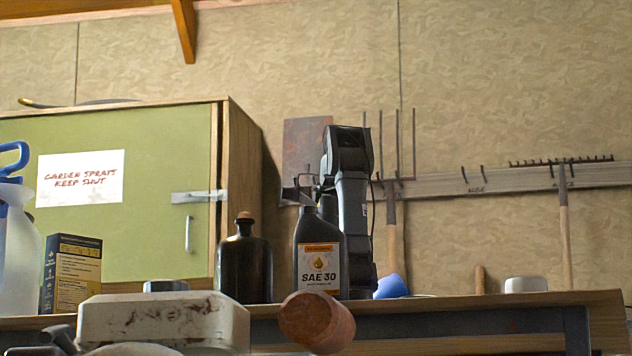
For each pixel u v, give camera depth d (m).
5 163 4.695
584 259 4.552
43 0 5.520
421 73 4.884
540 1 4.864
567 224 4.500
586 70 4.749
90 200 4.580
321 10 5.049
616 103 4.689
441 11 4.939
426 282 4.650
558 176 4.636
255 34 5.080
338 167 2.789
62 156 4.653
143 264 4.468
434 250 4.677
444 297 2.373
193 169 4.530
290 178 4.803
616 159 4.630
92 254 2.778
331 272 2.496
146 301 1.856
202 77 5.076
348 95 4.922
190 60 5.095
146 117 4.627
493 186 4.676
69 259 2.739
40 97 5.205
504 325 2.385
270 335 2.475
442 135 4.796
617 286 4.501
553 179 4.637
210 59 5.091
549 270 4.567
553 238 4.597
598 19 4.795
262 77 5.021
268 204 4.865
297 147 4.834
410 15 4.962
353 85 4.929
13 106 5.219
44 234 4.580
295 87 4.979
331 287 2.488
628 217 4.562
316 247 2.515
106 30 5.228
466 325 2.400
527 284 2.482
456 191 4.701
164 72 5.118
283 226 4.827
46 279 2.733
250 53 5.061
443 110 4.823
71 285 2.727
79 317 1.879
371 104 4.891
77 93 5.174
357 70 4.943
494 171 4.692
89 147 4.641
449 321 2.409
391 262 4.617
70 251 2.746
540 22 4.840
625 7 4.786
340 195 2.763
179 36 5.056
